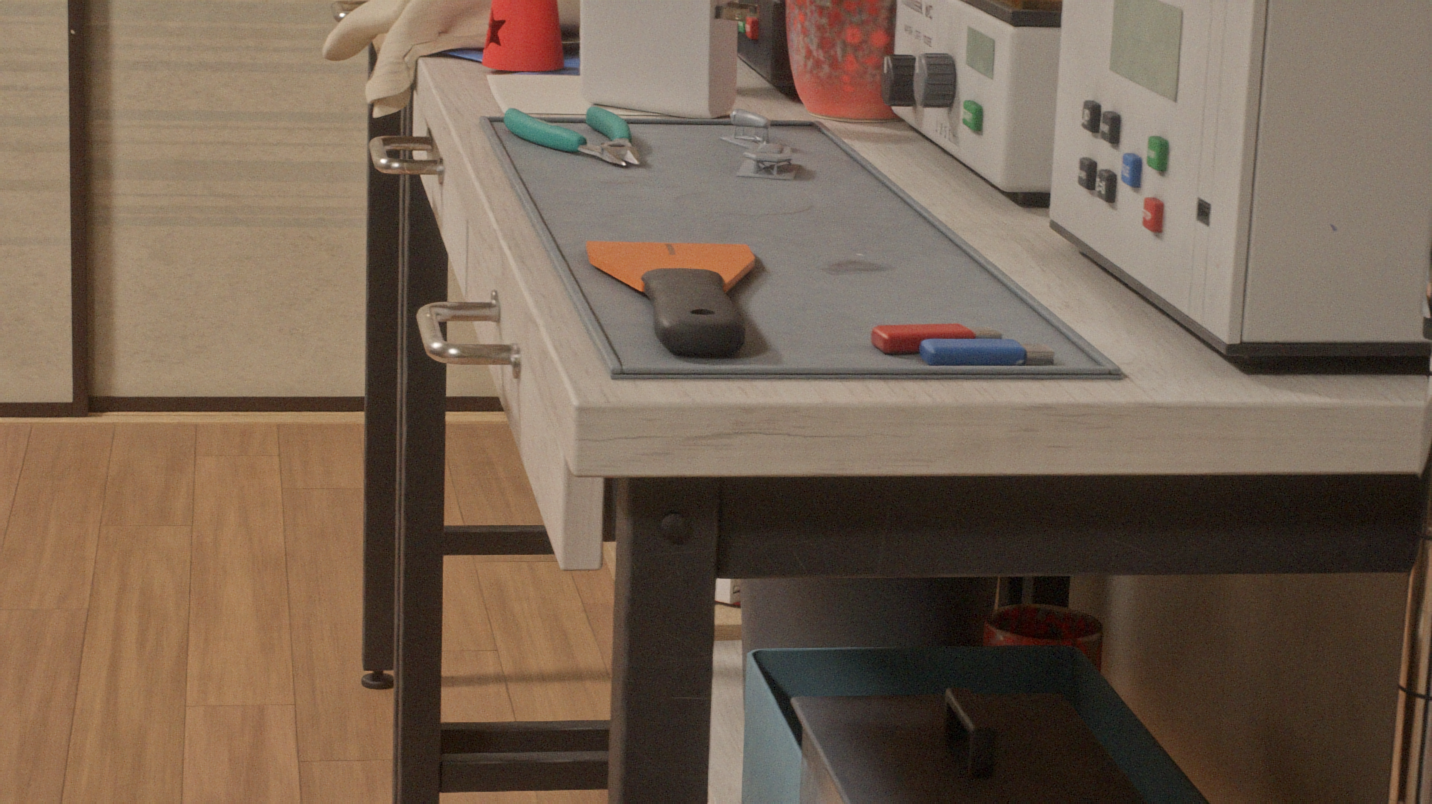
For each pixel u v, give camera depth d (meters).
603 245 1.179
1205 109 1.043
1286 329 1.023
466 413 3.977
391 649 2.922
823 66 1.548
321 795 2.656
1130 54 1.128
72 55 3.773
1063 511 1.016
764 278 1.154
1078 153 1.198
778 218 1.278
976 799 1.447
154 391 3.919
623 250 1.169
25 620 3.093
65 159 3.803
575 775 2.325
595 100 1.570
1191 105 1.058
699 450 0.971
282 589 3.225
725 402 0.969
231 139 3.858
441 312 1.397
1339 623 1.845
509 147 1.432
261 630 3.090
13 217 3.811
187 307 3.900
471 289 1.569
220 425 3.883
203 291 3.898
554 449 1.171
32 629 3.066
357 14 1.854
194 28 3.818
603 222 1.254
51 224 3.820
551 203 1.292
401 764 2.297
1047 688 2.009
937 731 1.536
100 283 3.876
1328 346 1.027
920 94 1.404
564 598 3.231
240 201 3.878
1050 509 1.015
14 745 2.747
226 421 3.890
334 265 3.916
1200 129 1.048
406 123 2.207
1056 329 1.085
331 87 3.861
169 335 3.905
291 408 3.950
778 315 1.090
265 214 3.887
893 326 1.043
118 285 3.880
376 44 2.566
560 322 1.073
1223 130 1.024
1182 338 1.085
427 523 2.254
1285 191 1.011
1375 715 1.787
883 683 1.991
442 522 2.256
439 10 1.740
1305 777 1.903
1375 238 1.020
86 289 3.846
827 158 1.435
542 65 1.675
